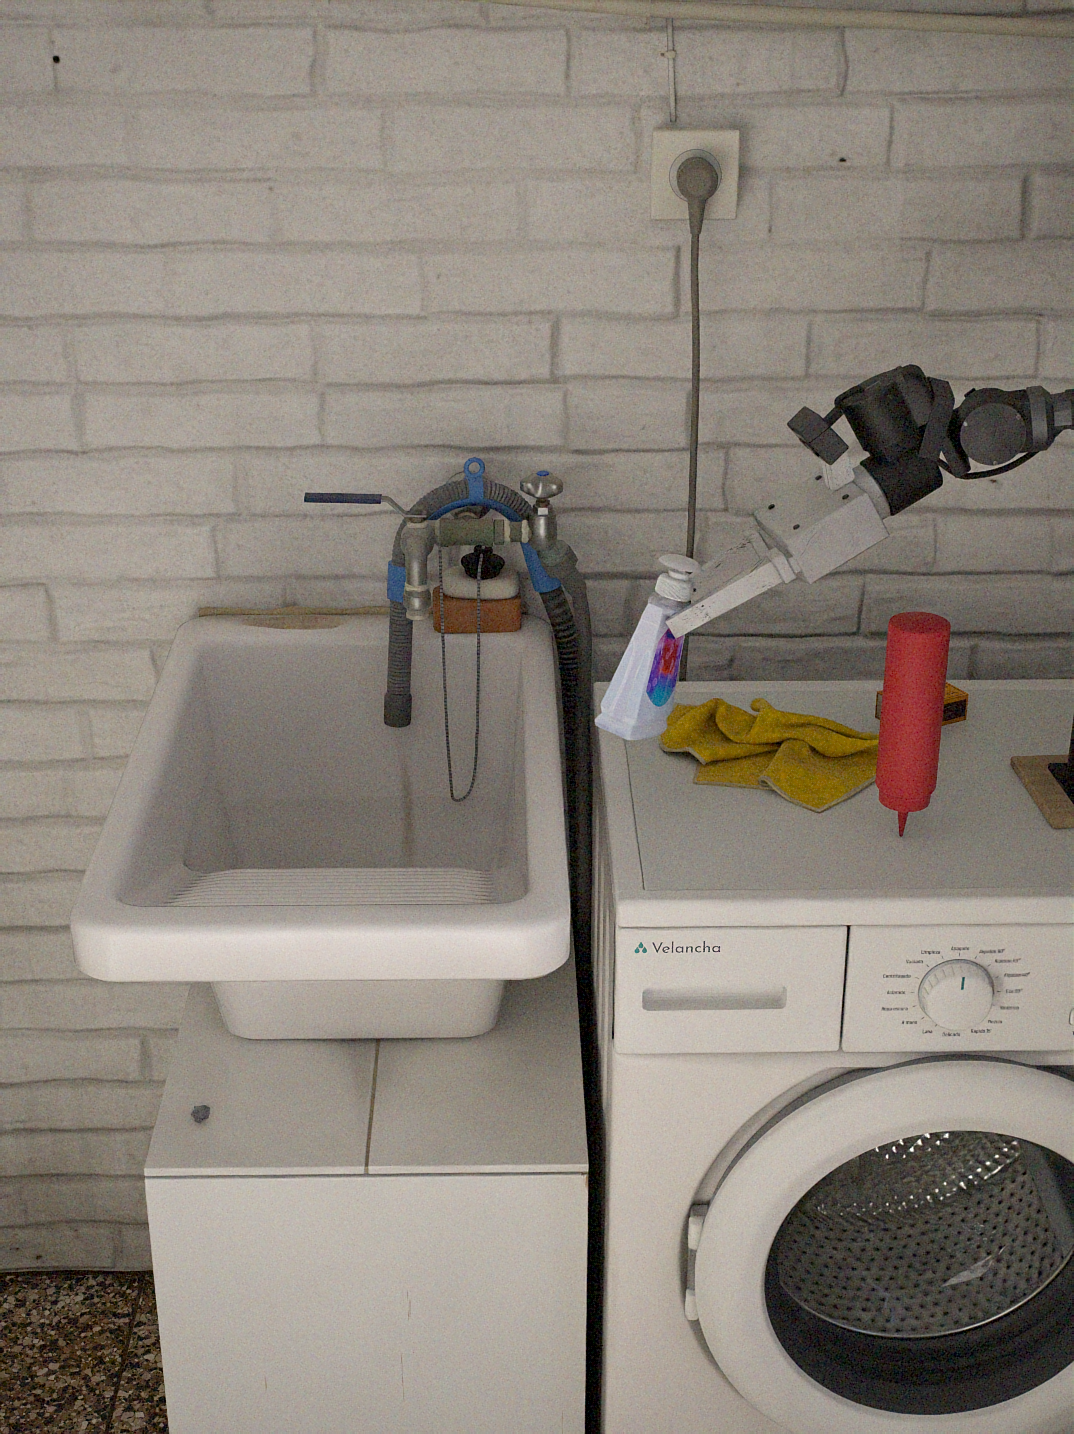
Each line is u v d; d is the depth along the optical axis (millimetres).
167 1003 2427
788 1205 1812
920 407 1746
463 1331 1974
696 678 2263
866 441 1763
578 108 2002
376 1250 1931
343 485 2161
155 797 1845
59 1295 2557
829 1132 1776
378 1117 1961
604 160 2020
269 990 2023
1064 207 2054
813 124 2011
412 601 2010
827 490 1782
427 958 1620
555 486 2023
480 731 2195
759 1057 1792
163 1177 1896
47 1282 2579
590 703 2175
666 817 1854
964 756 1970
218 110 1999
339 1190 1901
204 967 1619
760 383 2129
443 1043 2077
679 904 1712
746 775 1926
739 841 1812
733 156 1989
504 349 2099
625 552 2195
